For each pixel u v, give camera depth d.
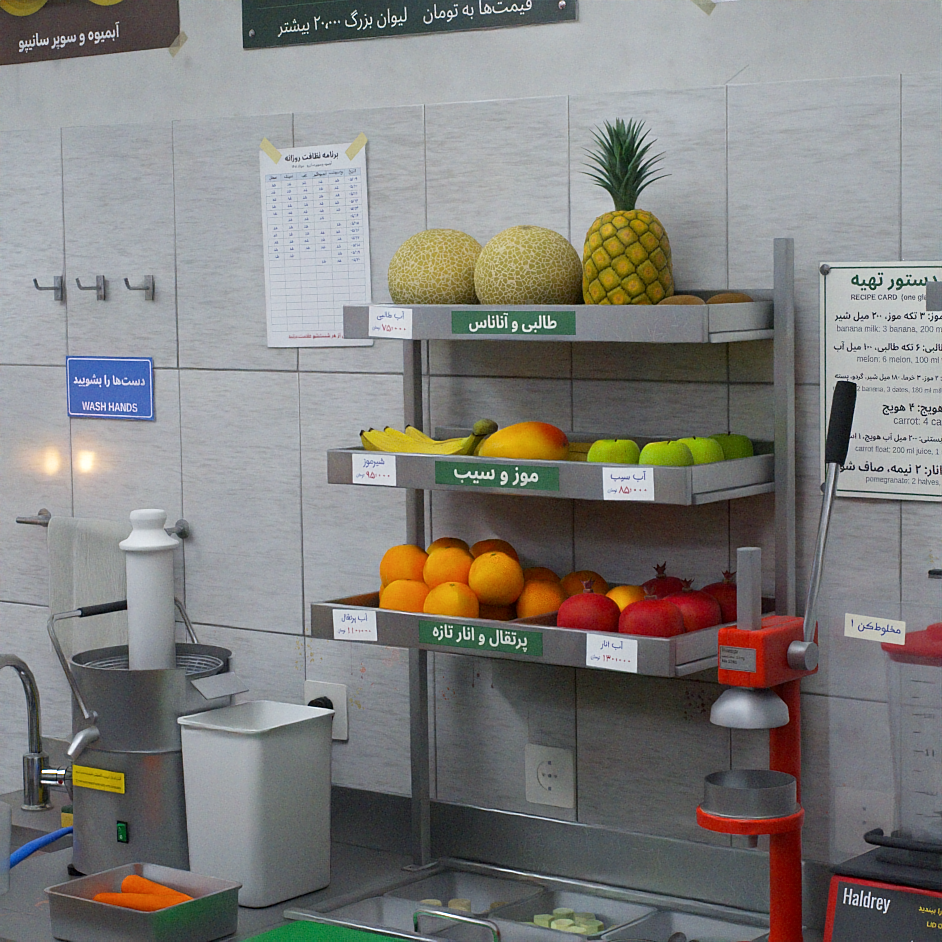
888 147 2.992
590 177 3.270
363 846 3.611
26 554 4.036
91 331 3.895
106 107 3.839
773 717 2.822
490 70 3.366
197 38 3.705
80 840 3.438
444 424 3.462
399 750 3.565
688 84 3.169
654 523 3.253
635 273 3.063
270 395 3.666
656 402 3.235
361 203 3.518
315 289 3.586
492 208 3.377
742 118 3.117
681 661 2.918
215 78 3.689
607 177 3.113
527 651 3.029
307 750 3.328
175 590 3.826
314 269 3.584
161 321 3.795
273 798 3.279
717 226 3.153
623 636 2.937
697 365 3.190
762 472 3.050
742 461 3.010
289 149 3.595
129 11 3.788
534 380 3.357
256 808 3.260
